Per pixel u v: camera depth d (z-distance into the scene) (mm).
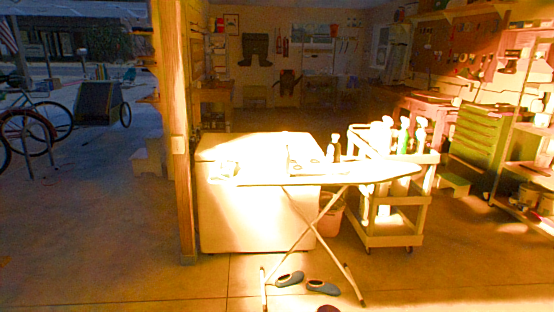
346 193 2783
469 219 2872
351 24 7344
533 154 3041
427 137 4421
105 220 2741
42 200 3064
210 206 2150
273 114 7088
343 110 7453
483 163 3142
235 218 2197
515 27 3075
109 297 1914
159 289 1984
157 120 6329
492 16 3555
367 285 2051
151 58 3175
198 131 4035
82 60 12890
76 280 2046
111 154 4358
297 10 7151
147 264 2206
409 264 2258
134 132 5450
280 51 6976
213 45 6565
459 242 2527
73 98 8597
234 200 2149
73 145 4705
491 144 3044
